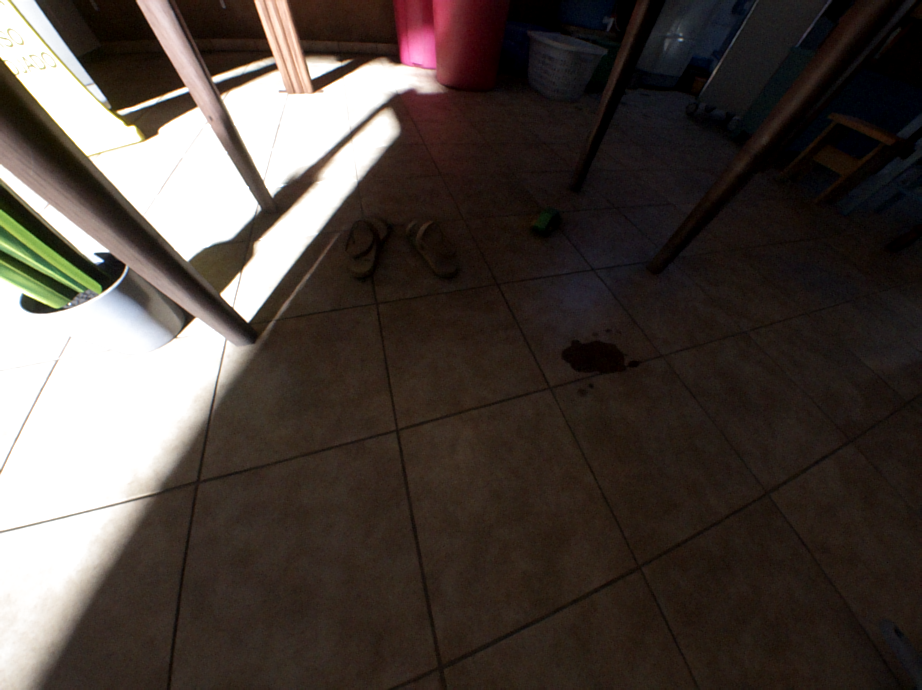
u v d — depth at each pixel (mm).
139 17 1473
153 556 305
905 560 378
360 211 752
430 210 789
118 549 304
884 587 355
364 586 315
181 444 378
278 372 458
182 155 855
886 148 974
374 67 1740
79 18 1337
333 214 732
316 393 444
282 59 1176
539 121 1385
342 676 270
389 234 698
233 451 382
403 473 391
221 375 444
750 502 414
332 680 267
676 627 318
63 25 1243
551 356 534
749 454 457
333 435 410
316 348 492
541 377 505
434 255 645
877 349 654
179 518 330
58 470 339
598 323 598
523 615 314
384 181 862
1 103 171
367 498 368
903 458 481
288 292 560
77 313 342
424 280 620
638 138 1409
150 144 881
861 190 1429
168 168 798
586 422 463
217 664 263
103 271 376
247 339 468
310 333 508
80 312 343
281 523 340
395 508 364
